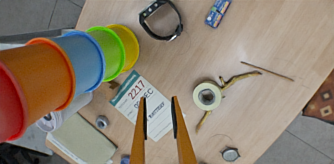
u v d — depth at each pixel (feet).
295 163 4.165
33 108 0.443
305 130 3.863
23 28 4.073
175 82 1.282
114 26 1.209
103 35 0.918
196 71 1.240
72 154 1.656
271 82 1.190
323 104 1.998
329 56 1.076
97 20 1.224
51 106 0.534
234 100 1.264
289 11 1.039
